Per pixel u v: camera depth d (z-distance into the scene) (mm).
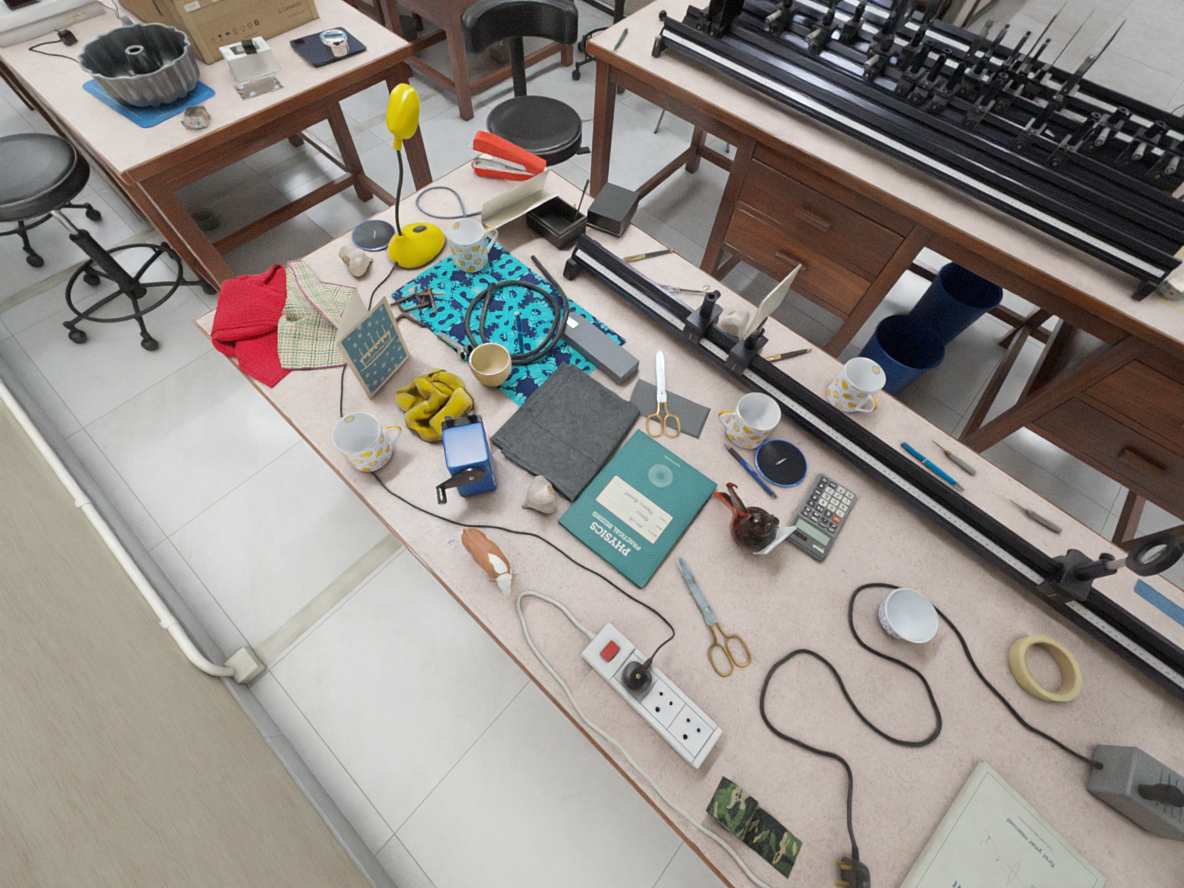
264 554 1751
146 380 2031
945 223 1382
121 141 1351
